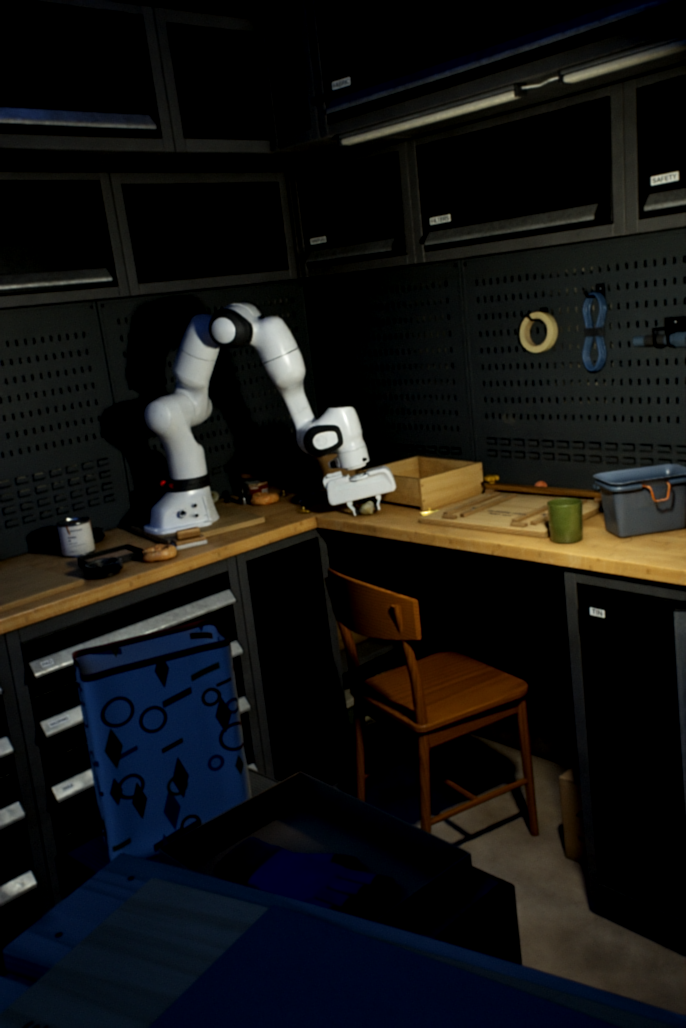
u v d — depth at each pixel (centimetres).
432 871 130.0
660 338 249.3
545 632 314.0
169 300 311.3
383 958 73.7
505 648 328.2
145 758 138.5
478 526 253.9
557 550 229.3
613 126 230.9
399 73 231.4
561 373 279.1
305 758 298.3
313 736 299.8
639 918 248.2
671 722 219.0
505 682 279.9
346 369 343.0
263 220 309.8
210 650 139.5
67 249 266.3
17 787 236.1
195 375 277.0
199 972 75.7
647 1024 66.2
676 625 208.7
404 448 331.4
